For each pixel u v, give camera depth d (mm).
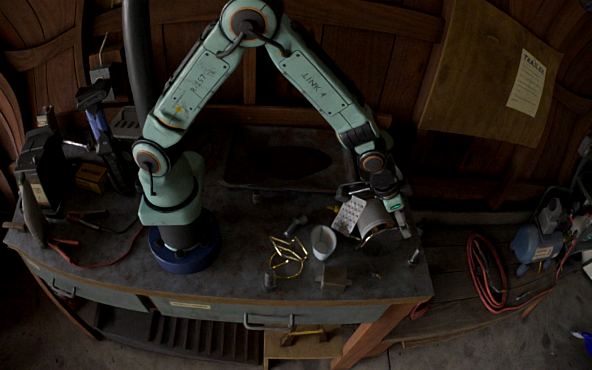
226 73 377
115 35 855
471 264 1283
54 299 906
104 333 1185
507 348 1319
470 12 718
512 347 1309
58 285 716
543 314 1415
